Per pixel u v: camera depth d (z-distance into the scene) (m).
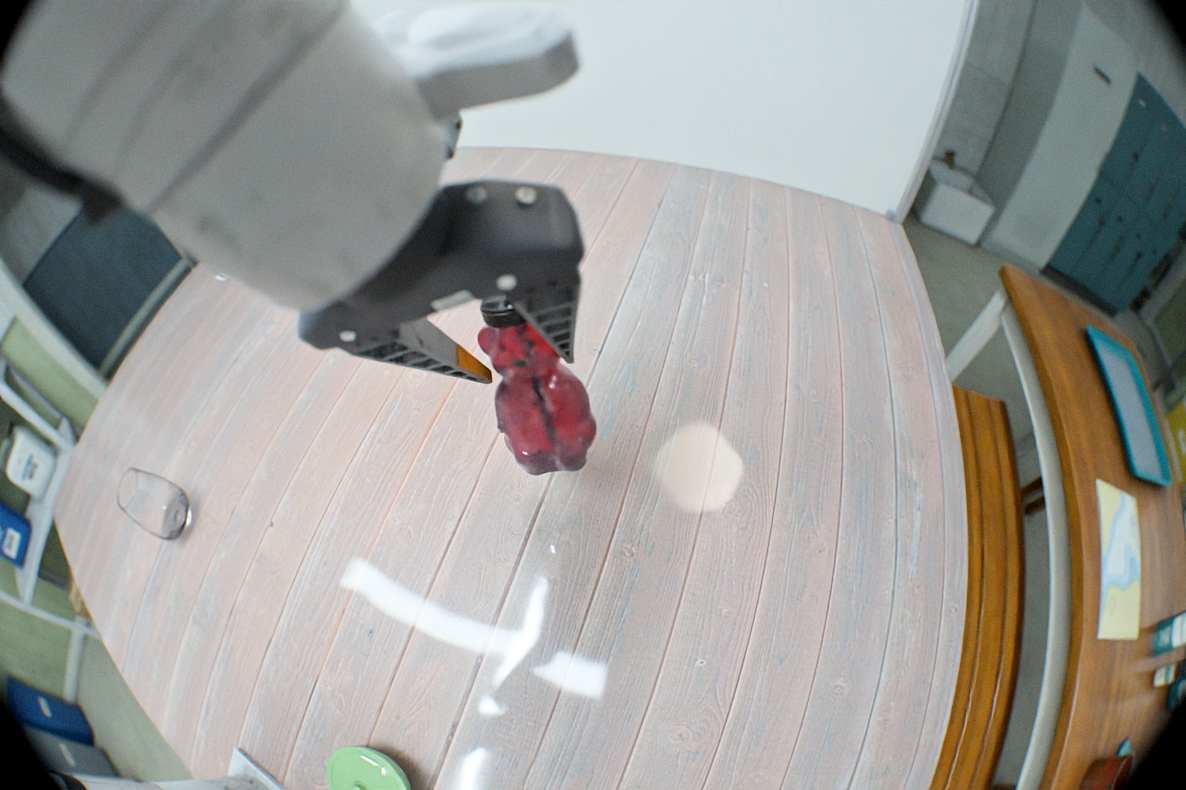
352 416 0.474
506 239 0.126
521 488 0.417
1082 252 1.411
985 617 0.490
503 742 0.267
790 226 0.661
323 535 0.383
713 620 0.330
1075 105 0.822
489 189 0.131
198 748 0.189
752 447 0.431
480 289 0.143
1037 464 1.057
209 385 0.515
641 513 0.397
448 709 0.284
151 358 0.569
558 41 0.084
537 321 0.198
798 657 0.298
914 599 0.309
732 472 0.416
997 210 1.680
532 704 0.291
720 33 0.545
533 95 0.096
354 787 0.189
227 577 0.340
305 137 0.057
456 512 0.403
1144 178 0.692
